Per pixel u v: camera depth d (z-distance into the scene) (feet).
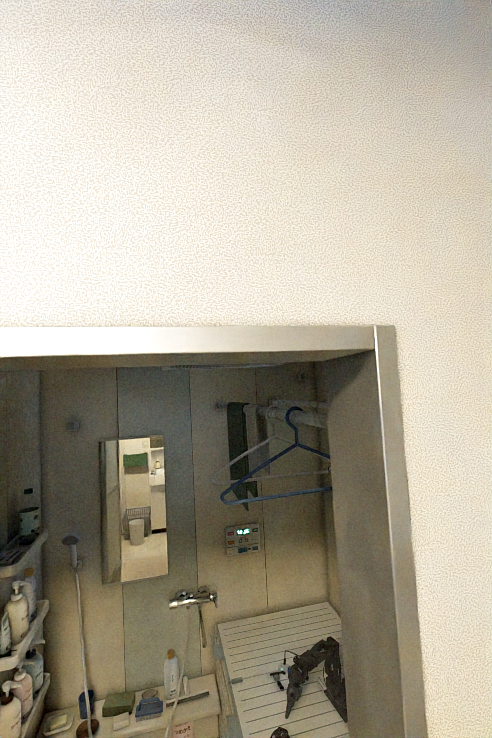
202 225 1.056
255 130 1.120
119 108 1.026
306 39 1.188
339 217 1.166
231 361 1.300
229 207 1.080
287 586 6.632
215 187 1.075
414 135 1.261
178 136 1.060
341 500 1.390
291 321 1.099
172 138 1.055
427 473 1.169
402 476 1.114
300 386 6.992
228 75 1.112
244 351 1.028
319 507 6.894
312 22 1.198
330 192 1.165
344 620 1.401
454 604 1.156
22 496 5.062
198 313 1.034
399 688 1.072
